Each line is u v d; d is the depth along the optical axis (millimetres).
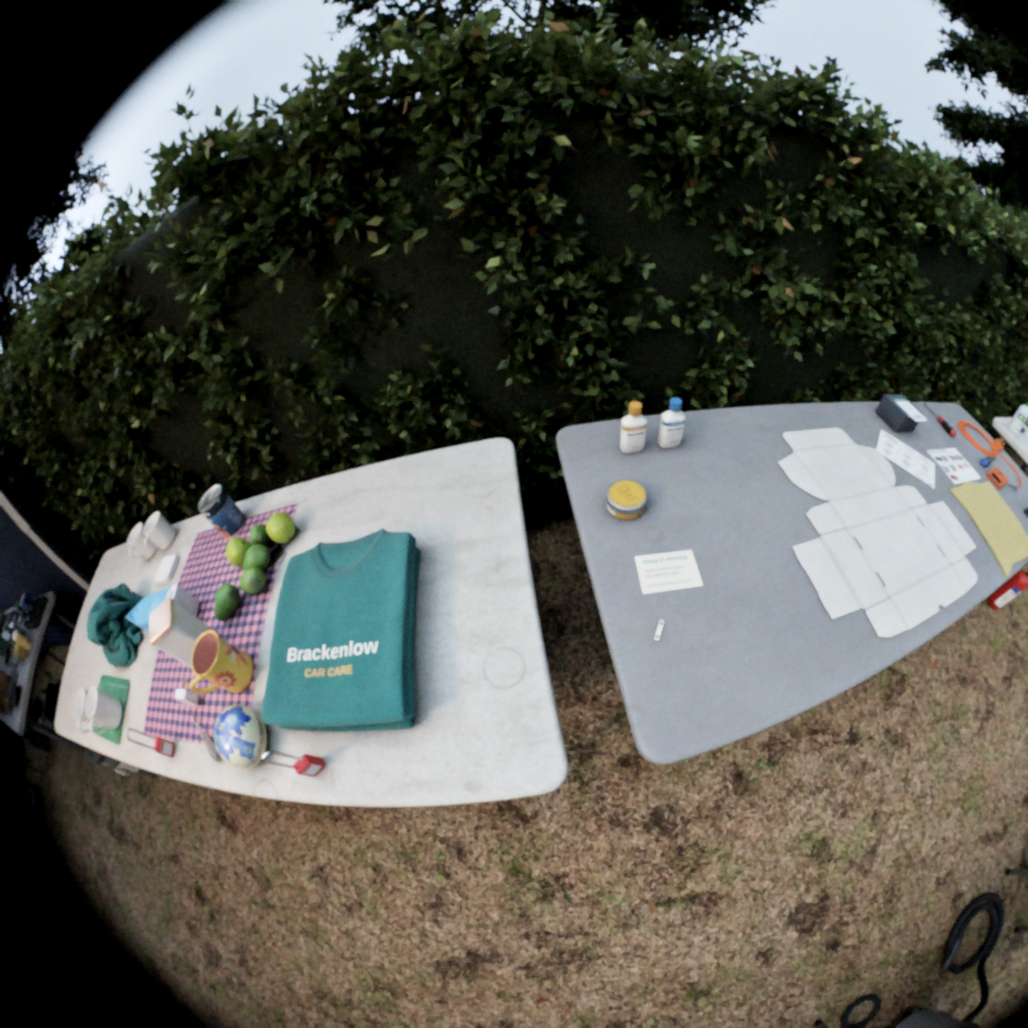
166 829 498
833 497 747
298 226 481
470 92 368
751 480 776
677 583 618
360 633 483
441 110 398
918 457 867
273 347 702
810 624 565
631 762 1040
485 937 640
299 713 388
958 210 656
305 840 735
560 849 857
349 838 784
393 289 728
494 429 1136
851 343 1167
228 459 766
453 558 642
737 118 500
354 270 652
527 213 672
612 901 747
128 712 321
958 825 710
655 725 474
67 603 571
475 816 906
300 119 289
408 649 492
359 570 553
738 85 481
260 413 822
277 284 508
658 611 586
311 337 683
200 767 325
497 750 446
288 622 479
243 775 347
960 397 1383
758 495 748
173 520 877
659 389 1191
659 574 628
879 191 628
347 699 416
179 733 348
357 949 511
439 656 528
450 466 793
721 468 797
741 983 513
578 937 664
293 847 699
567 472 781
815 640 546
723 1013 437
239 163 313
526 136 453
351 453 995
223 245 395
